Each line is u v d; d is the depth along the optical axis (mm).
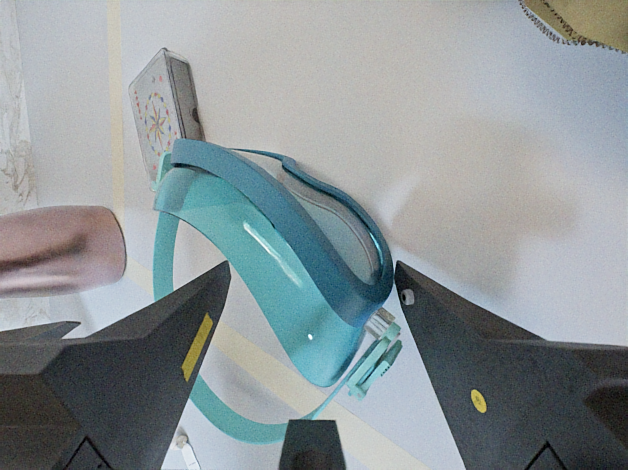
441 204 128
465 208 123
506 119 110
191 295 93
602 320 102
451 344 84
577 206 102
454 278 129
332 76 150
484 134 115
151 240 296
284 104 171
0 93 467
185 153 132
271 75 174
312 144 164
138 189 297
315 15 151
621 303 99
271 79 174
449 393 87
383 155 140
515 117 108
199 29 206
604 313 102
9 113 482
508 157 111
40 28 400
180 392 90
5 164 496
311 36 154
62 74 376
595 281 102
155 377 77
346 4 140
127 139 295
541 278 111
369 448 170
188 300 91
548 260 109
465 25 113
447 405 88
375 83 138
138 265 322
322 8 148
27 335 135
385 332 104
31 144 514
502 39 107
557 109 101
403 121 132
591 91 96
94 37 306
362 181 149
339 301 98
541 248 109
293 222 100
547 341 66
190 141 128
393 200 141
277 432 158
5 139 487
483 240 120
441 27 118
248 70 184
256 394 228
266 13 169
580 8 60
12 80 474
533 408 57
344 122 150
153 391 77
